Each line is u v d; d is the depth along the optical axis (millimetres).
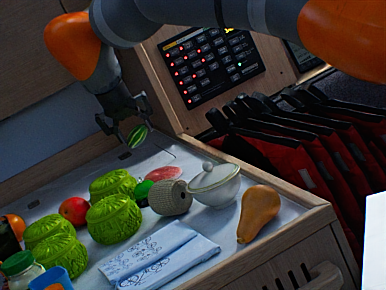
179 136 1930
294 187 1279
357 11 1006
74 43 1539
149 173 1709
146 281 1206
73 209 1614
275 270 1148
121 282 1250
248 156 1749
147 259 1276
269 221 1242
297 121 1599
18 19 1992
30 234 1515
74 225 1636
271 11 1138
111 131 1751
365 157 1611
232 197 1375
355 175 1619
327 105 1685
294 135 1574
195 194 1363
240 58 1984
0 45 1988
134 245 1357
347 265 1192
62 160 2168
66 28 1531
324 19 1044
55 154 2162
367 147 1595
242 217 1209
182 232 1321
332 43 1039
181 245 1289
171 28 1920
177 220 1381
